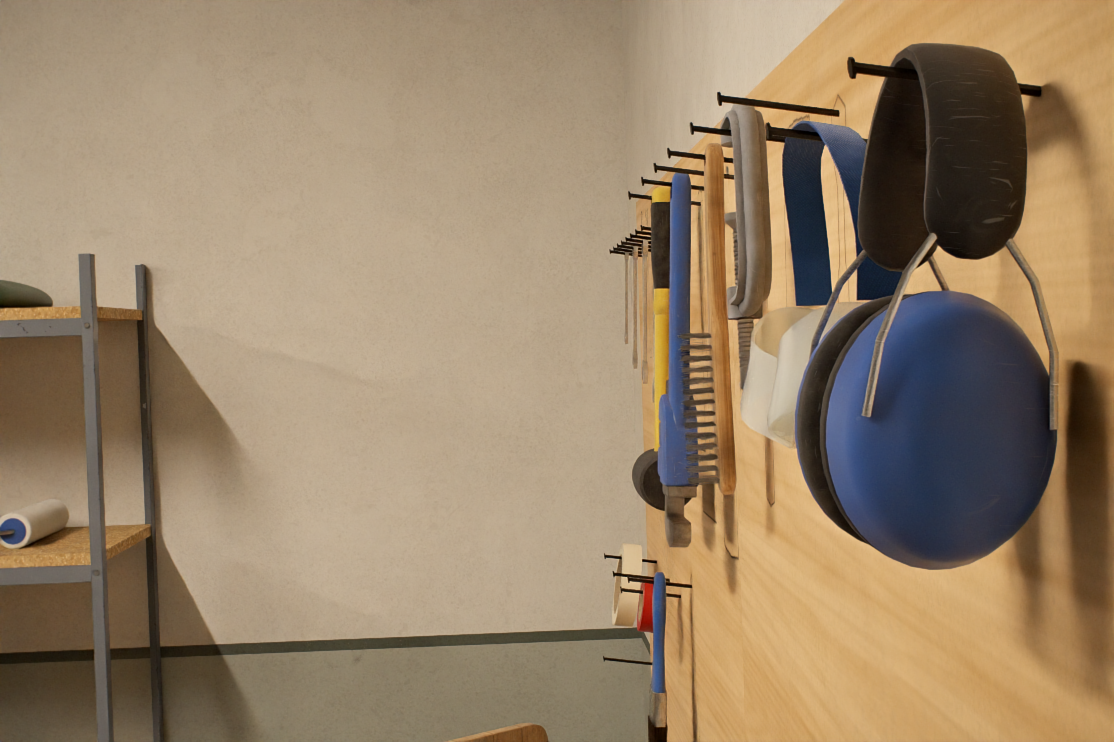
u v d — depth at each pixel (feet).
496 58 9.680
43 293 9.275
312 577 9.700
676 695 6.731
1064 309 1.973
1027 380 1.854
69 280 9.604
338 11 9.636
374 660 9.725
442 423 9.713
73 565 8.346
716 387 4.125
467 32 9.670
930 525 1.852
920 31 2.587
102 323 9.618
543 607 9.761
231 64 9.617
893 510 1.856
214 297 9.642
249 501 9.675
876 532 1.892
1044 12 2.008
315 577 9.701
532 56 9.689
